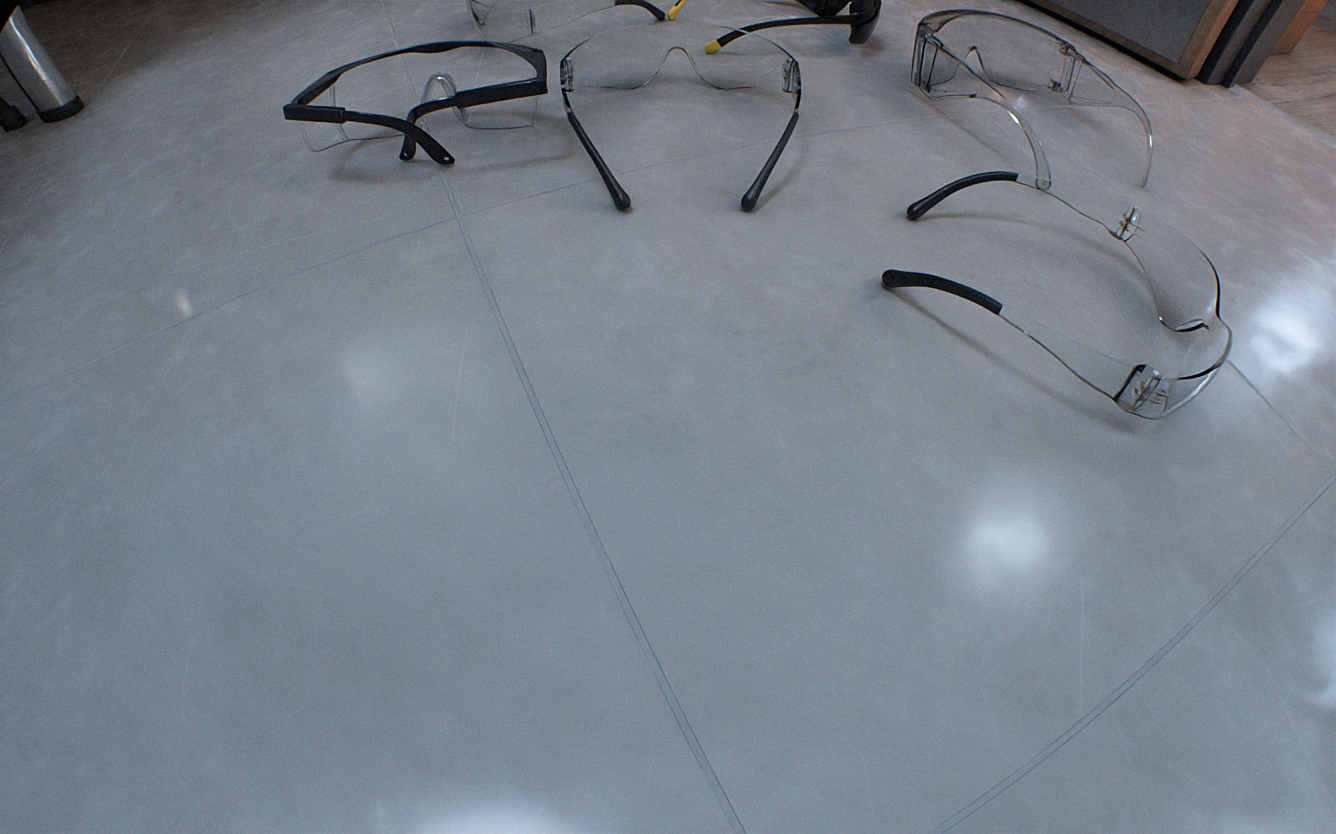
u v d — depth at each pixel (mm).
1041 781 171
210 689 178
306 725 175
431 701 184
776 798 171
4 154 421
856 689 191
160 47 573
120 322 282
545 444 241
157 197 358
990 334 283
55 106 450
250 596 199
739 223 323
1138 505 231
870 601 208
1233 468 243
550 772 174
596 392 256
